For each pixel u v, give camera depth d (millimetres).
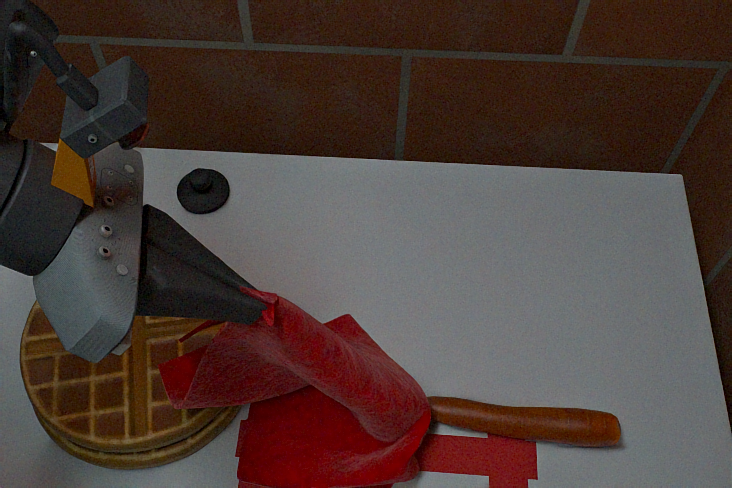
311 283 663
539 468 585
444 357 630
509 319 648
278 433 592
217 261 444
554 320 648
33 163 359
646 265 675
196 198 695
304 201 706
